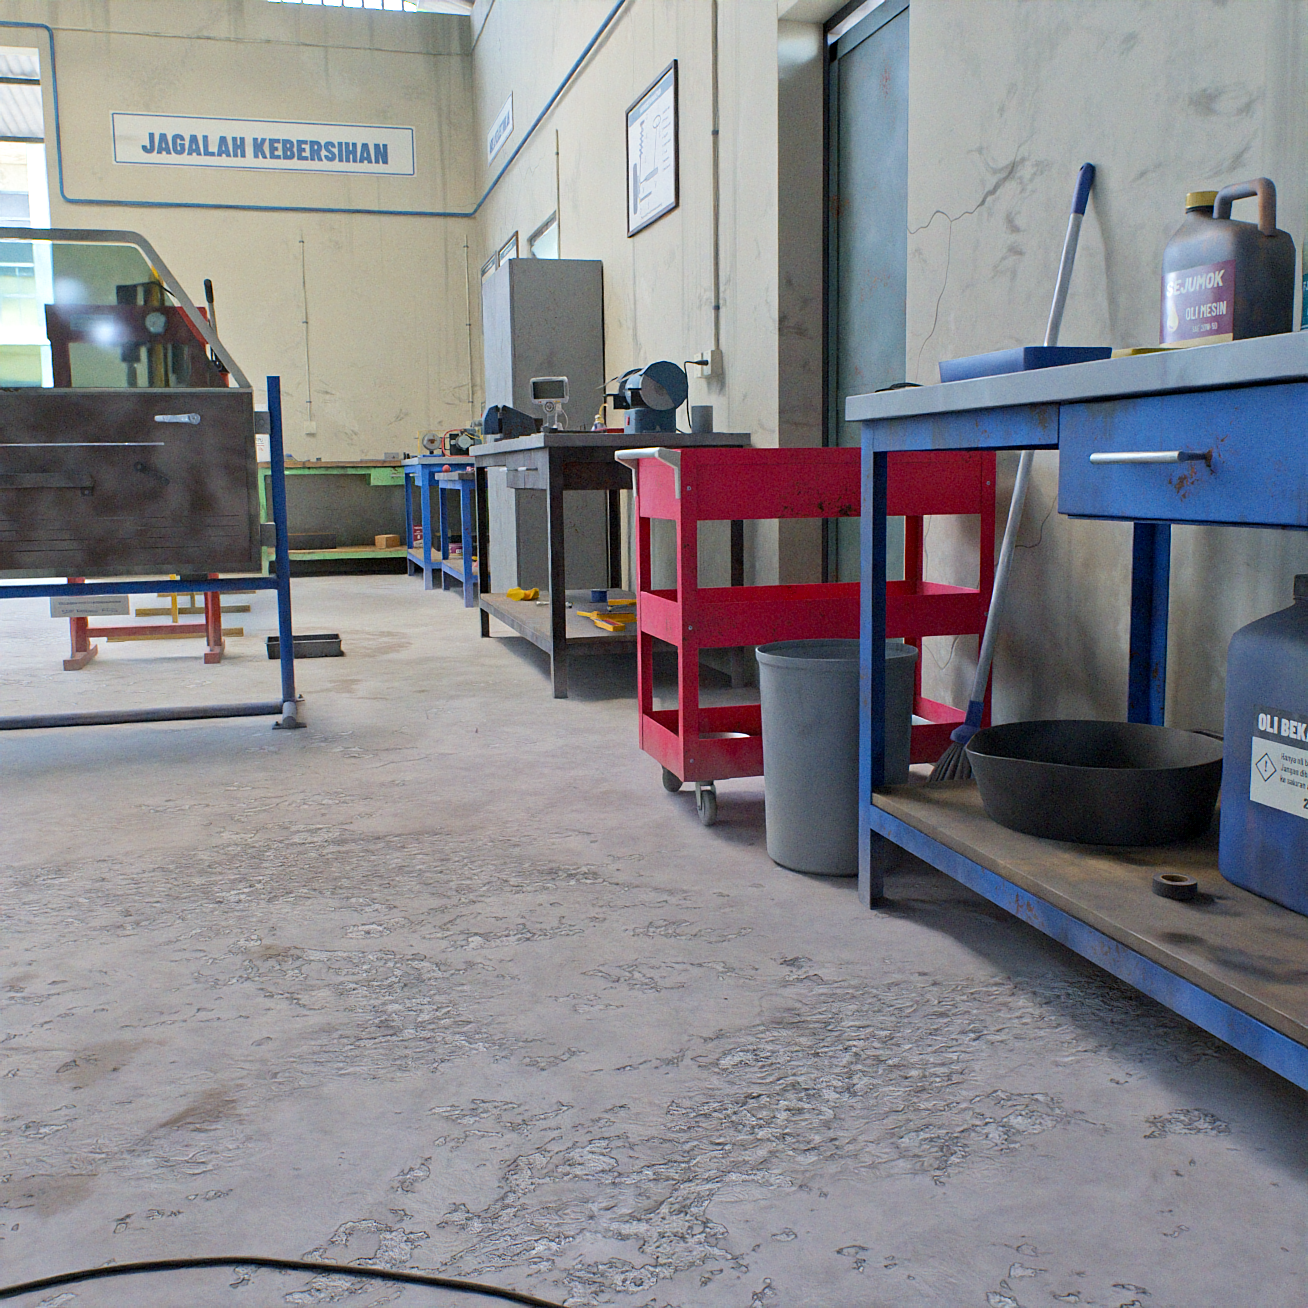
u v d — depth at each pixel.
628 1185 1.363
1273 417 1.252
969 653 3.058
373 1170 1.400
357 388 10.248
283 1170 1.403
